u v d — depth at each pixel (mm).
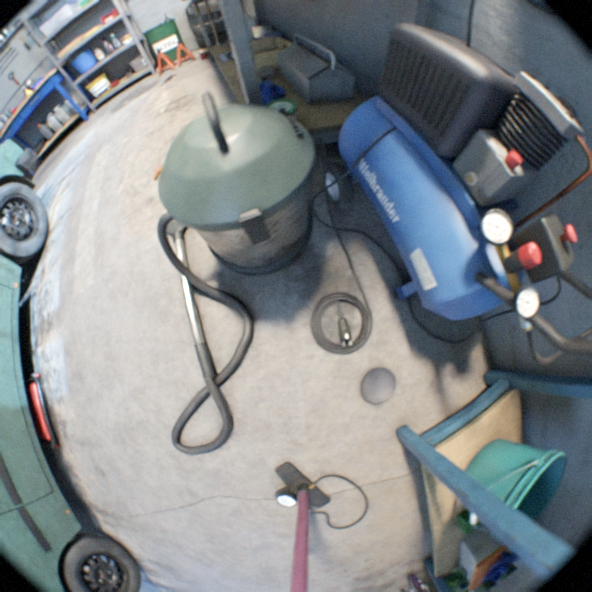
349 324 648
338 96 639
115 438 612
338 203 669
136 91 1240
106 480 561
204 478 568
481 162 211
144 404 639
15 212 595
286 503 506
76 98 1103
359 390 604
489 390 453
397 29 148
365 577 371
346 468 549
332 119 639
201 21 737
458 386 567
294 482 541
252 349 655
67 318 747
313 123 638
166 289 720
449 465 287
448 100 179
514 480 182
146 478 569
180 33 1084
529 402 367
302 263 698
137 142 959
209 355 634
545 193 227
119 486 555
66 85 833
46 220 884
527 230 190
